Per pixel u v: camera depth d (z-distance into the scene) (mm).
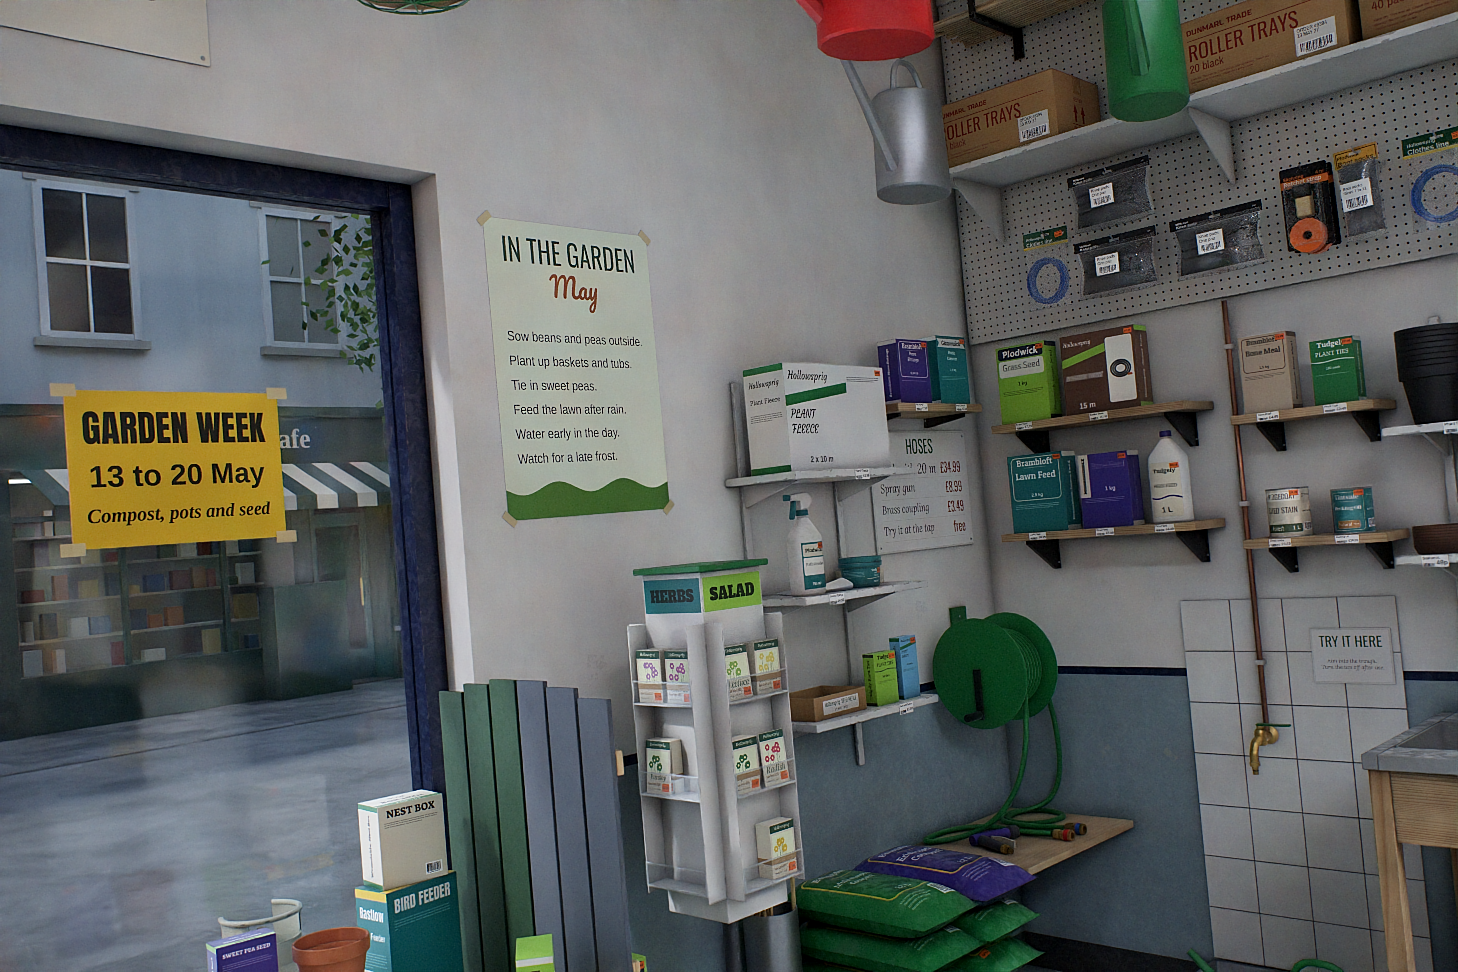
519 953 2279
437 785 2846
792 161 3744
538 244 3052
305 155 2662
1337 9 3175
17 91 2259
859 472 3437
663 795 2816
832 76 3913
